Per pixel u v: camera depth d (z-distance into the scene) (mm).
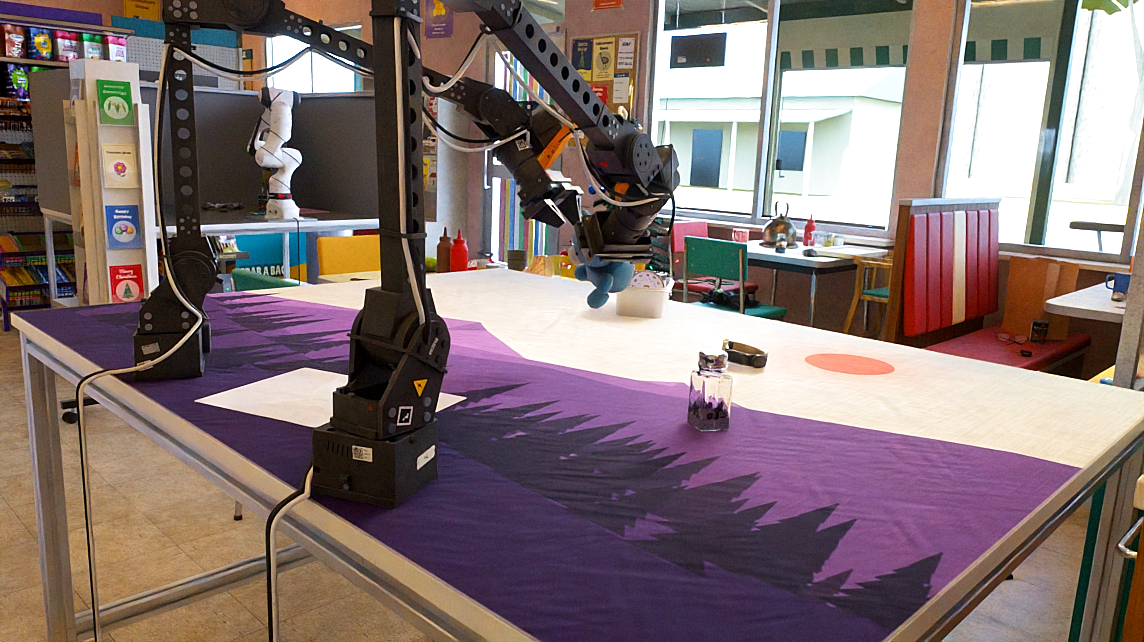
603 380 1321
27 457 3194
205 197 5600
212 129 5560
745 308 4289
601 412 1160
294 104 4696
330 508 822
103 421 3622
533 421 1109
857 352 1591
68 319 1582
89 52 5333
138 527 2670
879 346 1651
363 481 836
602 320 1787
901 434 1121
